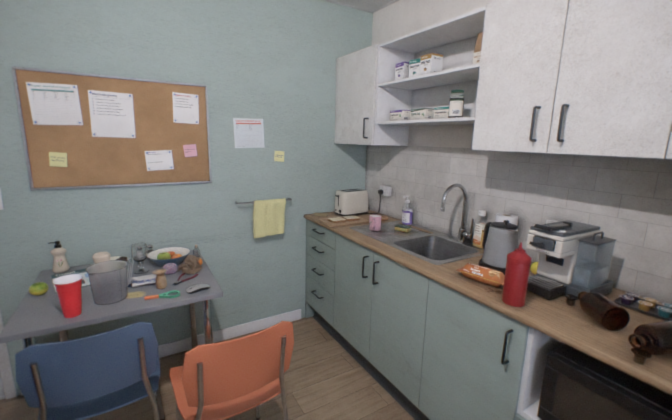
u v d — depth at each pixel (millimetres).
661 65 1026
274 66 2358
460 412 1492
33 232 1849
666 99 1022
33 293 1560
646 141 1070
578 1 1197
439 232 2243
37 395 1127
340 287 2316
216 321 2478
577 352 1176
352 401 1963
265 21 2273
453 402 1522
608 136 1154
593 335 1077
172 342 2332
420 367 1690
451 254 2064
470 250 1948
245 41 2231
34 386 1122
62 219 1904
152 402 1356
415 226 2392
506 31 1429
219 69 2181
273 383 1449
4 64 1674
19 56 1696
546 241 1302
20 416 1804
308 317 2872
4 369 1886
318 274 2505
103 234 2018
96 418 1803
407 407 1918
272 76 2364
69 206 1910
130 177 2026
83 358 1152
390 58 2227
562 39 1250
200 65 2120
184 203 2219
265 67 2328
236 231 2433
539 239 1326
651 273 1334
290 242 2673
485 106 1541
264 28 2278
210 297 1638
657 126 1045
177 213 2208
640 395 980
